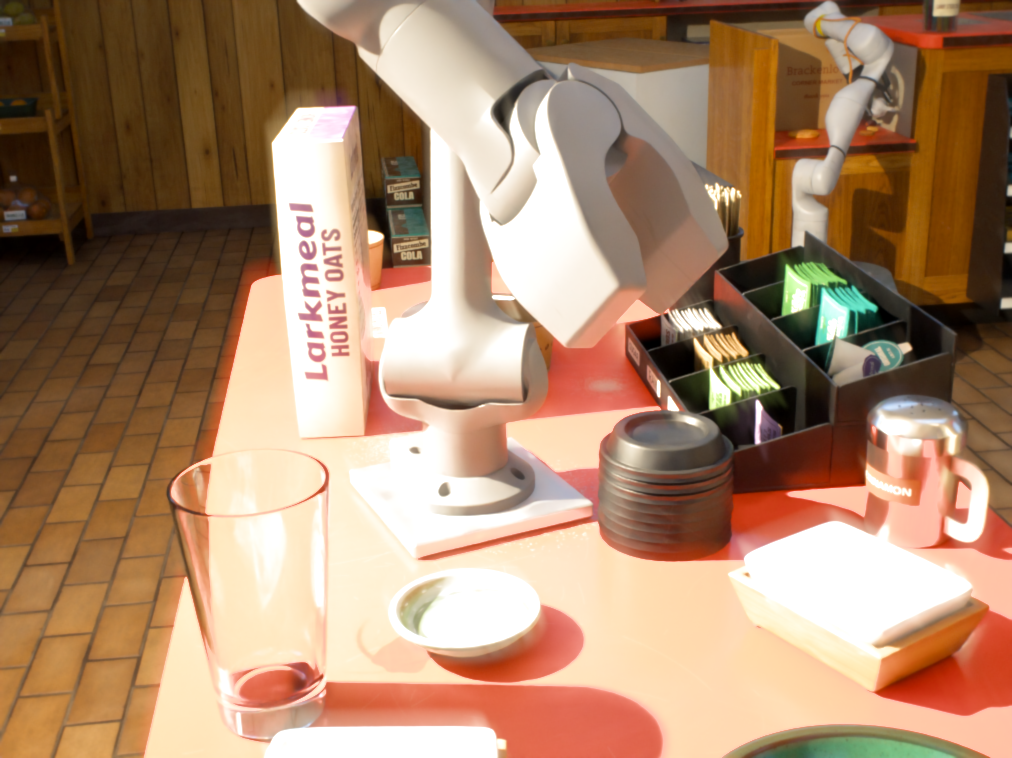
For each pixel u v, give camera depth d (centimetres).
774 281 131.2
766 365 115.4
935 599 78.4
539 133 64.3
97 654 242.1
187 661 80.8
